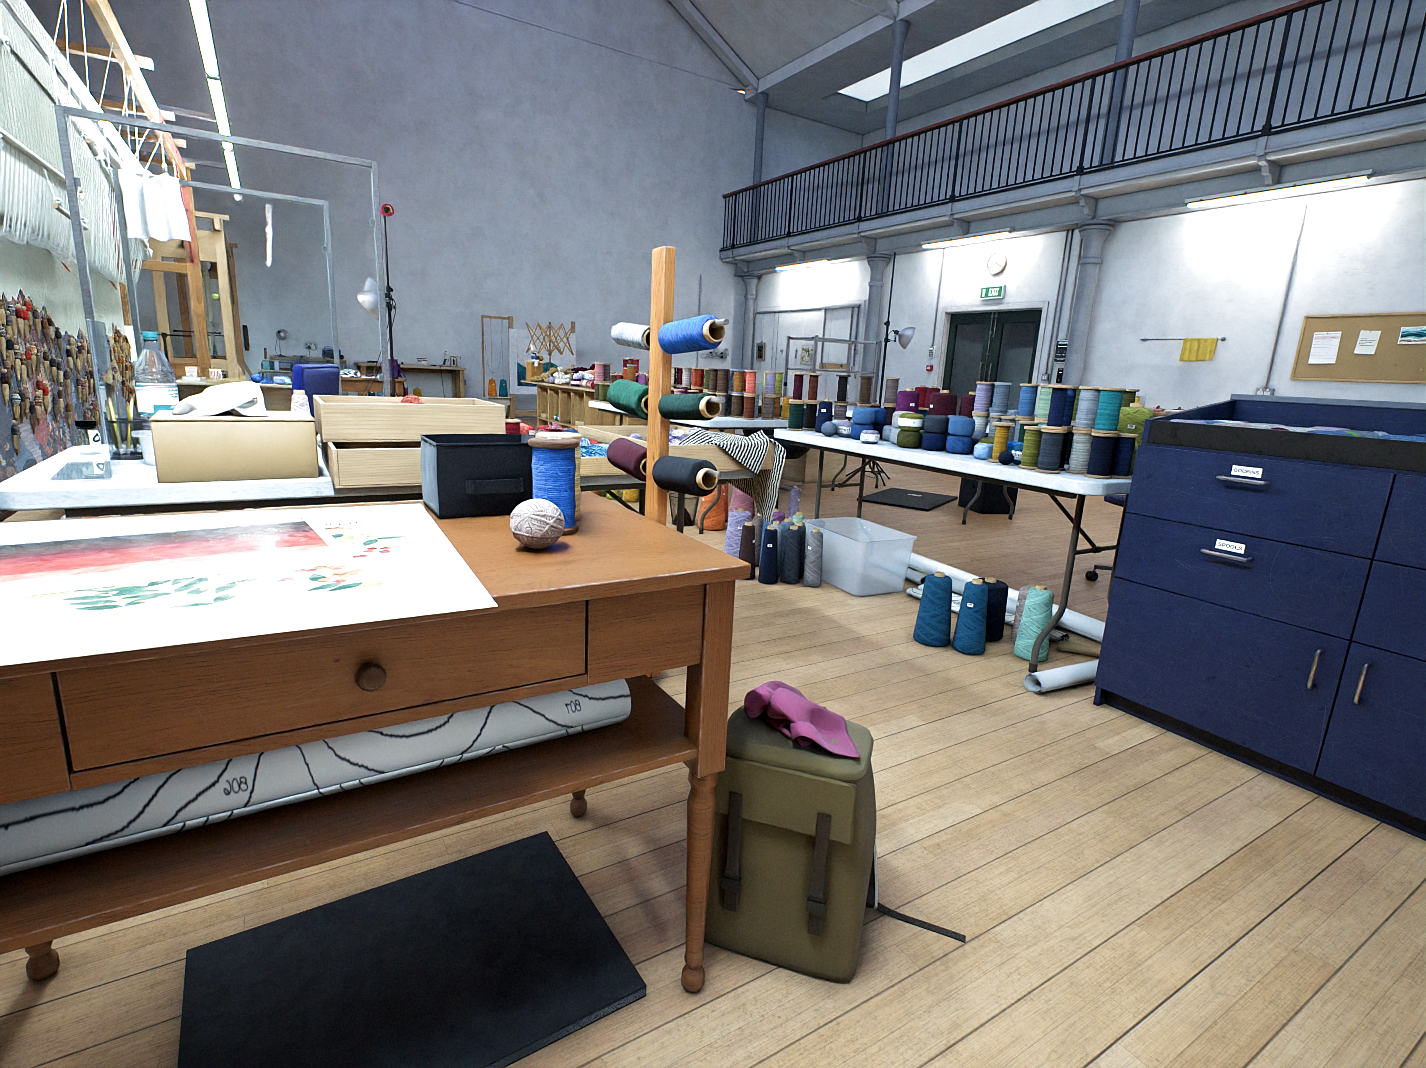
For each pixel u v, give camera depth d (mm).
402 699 820
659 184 13364
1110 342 8545
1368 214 6471
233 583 819
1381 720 1717
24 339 2590
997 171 12804
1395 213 6317
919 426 3028
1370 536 1708
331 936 1242
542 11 11674
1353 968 1314
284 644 742
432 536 1080
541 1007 1126
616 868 1478
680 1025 1132
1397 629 1679
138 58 4274
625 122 12779
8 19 2728
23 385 2508
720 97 13626
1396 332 6364
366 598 793
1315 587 1807
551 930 1280
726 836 1232
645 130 13001
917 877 1496
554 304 12818
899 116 14354
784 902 1221
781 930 1233
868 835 1197
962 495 5944
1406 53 8186
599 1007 1131
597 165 12684
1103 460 2339
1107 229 8233
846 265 12303
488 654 863
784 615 3073
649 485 1286
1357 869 1593
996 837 1641
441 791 931
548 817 1632
